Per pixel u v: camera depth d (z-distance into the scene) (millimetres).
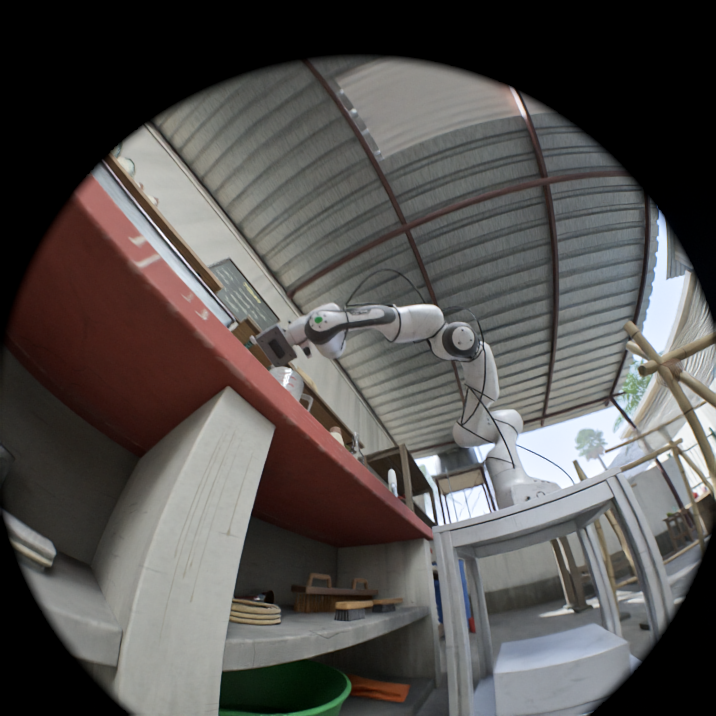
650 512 1576
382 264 1853
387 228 1613
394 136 1013
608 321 1827
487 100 627
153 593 134
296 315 1652
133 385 298
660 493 1575
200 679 123
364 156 1137
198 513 209
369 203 1438
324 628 337
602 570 382
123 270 162
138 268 170
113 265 154
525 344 2338
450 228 1545
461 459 3914
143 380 291
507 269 1715
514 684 229
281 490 588
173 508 186
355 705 432
